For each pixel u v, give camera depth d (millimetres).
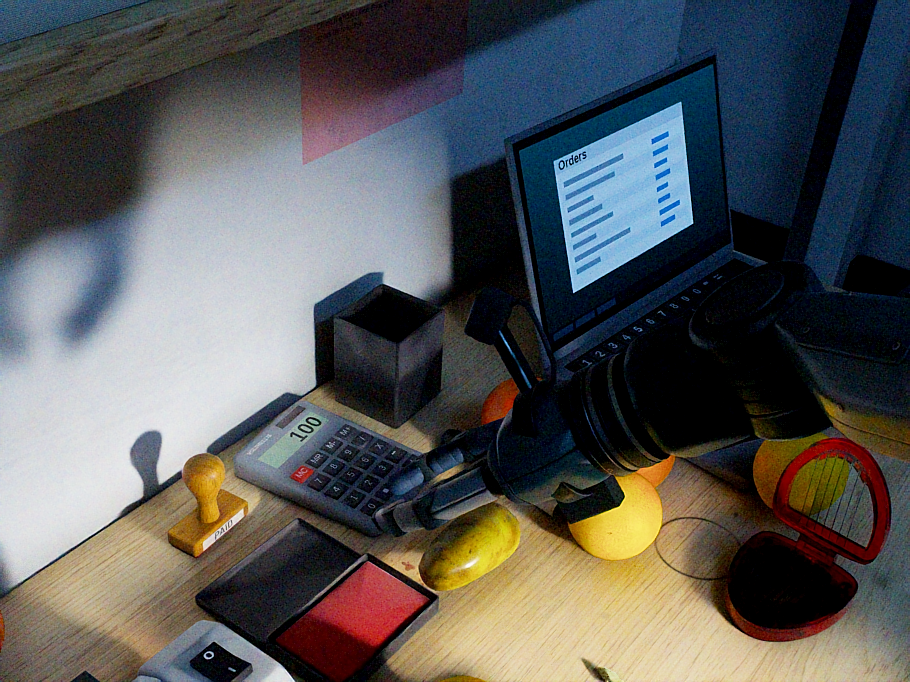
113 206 797
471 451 662
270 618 846
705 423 547
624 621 864
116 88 440
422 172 1083
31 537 861
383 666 820
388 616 838
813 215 2501
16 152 719
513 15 1103
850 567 923
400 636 823
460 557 835
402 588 861
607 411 563
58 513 873
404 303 1048
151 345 881
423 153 1072
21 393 798
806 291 515
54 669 807
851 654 852
